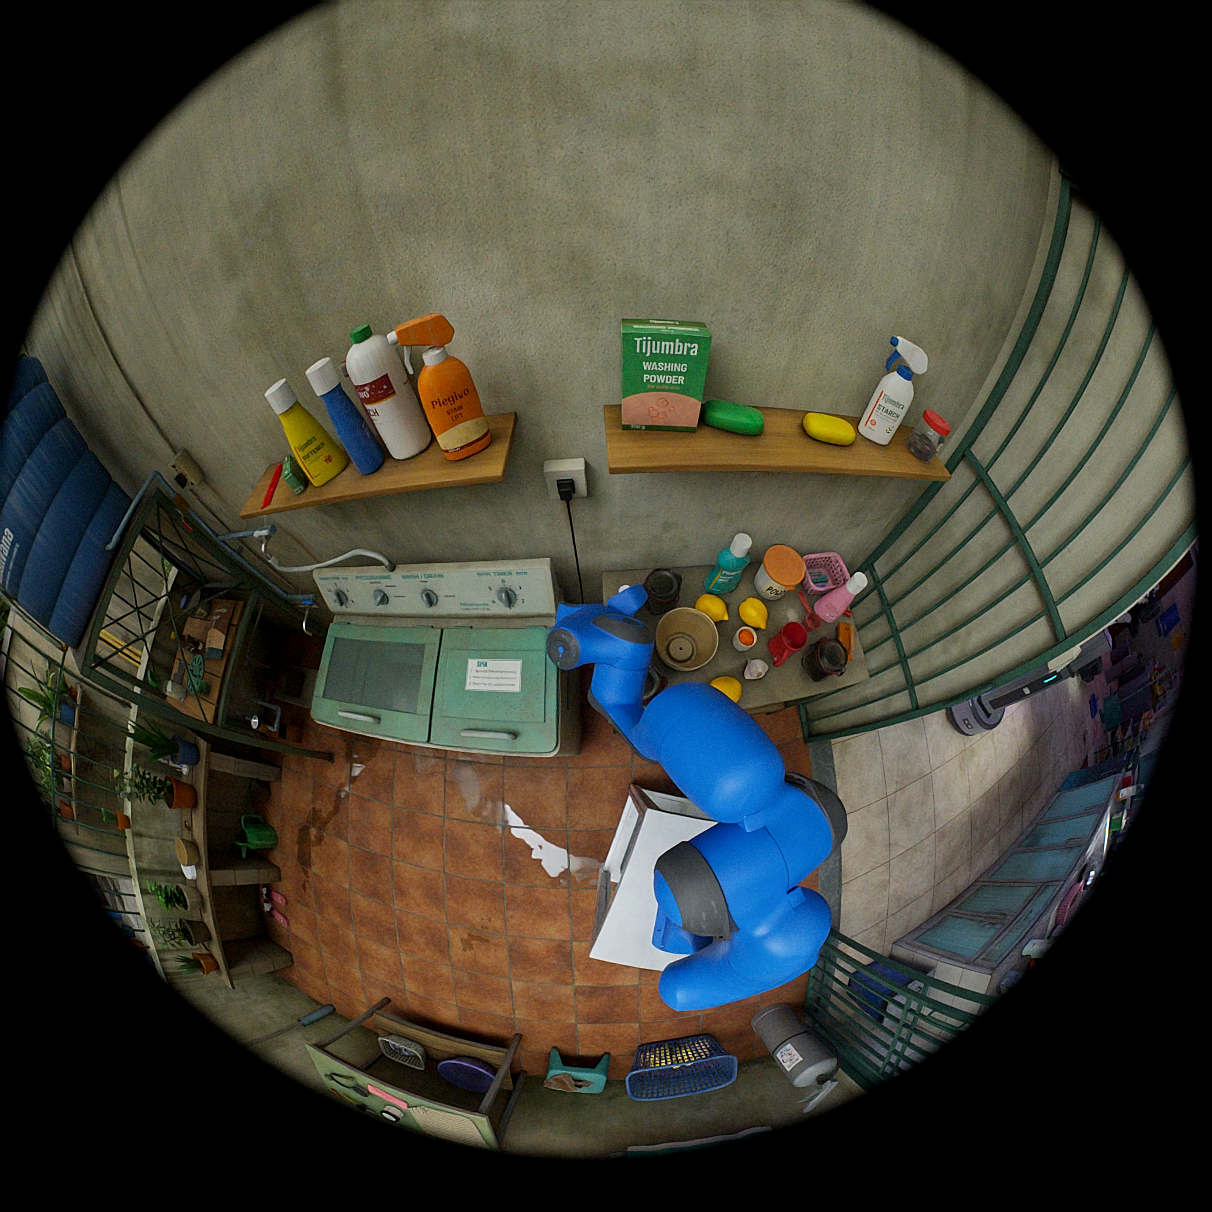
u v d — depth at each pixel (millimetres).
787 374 517
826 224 278
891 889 714
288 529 835
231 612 943
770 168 228
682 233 336
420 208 277
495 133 204
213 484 621
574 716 1120
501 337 471
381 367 398
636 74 134
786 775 286
